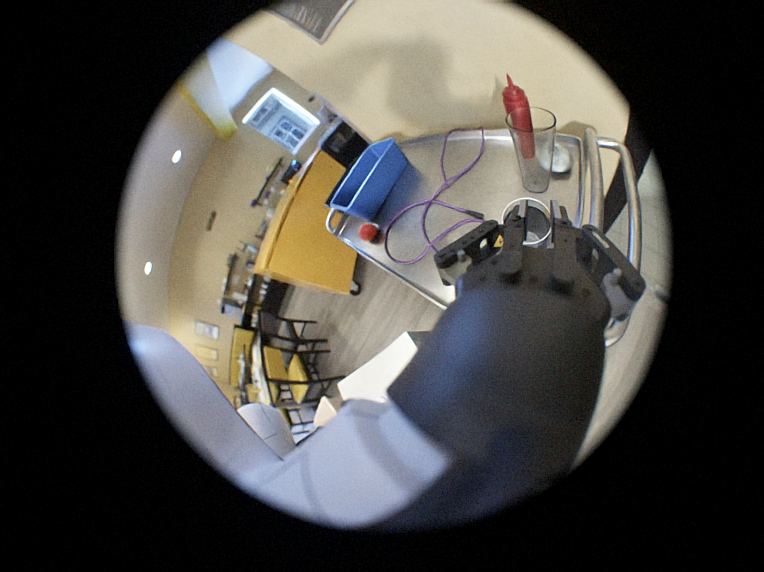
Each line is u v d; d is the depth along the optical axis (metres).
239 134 1.788
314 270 1.331
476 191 0.362
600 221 0.120
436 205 0.425
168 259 1.361
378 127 0.676
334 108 0.624
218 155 1.676
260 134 2.060
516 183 0.300
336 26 0.180
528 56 0.120
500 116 0.333
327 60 0.328
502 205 0.309
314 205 1.386
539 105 0.220
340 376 1.449
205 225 1.921
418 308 1.306
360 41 0.239
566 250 0.057
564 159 0.204
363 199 0.516
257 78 1.298
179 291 1.671
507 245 0.081
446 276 0.108
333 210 0.655
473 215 0.340
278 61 0.318
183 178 1.147
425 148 0.551
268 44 0.207
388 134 0.701
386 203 0.566
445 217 0.394
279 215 1.244
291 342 1.563
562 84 0.125
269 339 3.207
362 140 2.927
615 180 0.181
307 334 2.224
